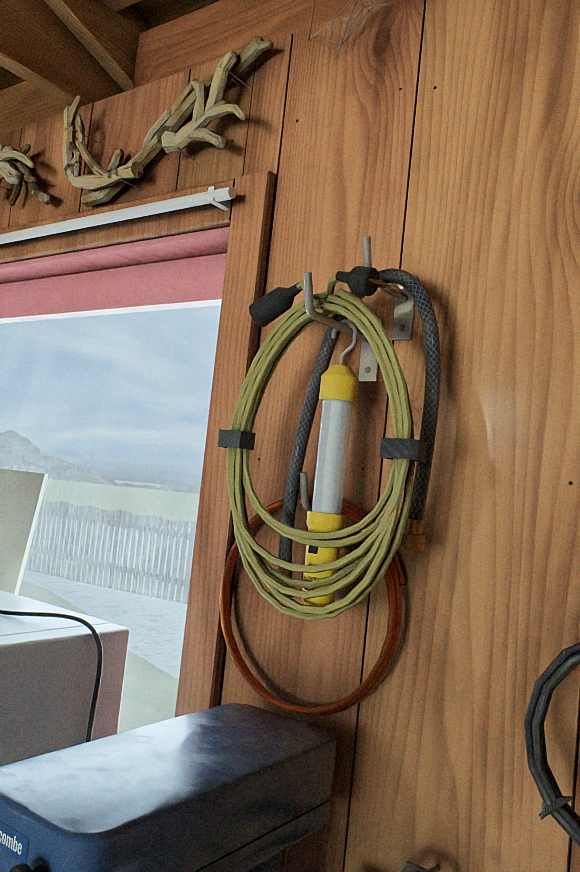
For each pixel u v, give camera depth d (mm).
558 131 863
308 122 1089
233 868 703
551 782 707
